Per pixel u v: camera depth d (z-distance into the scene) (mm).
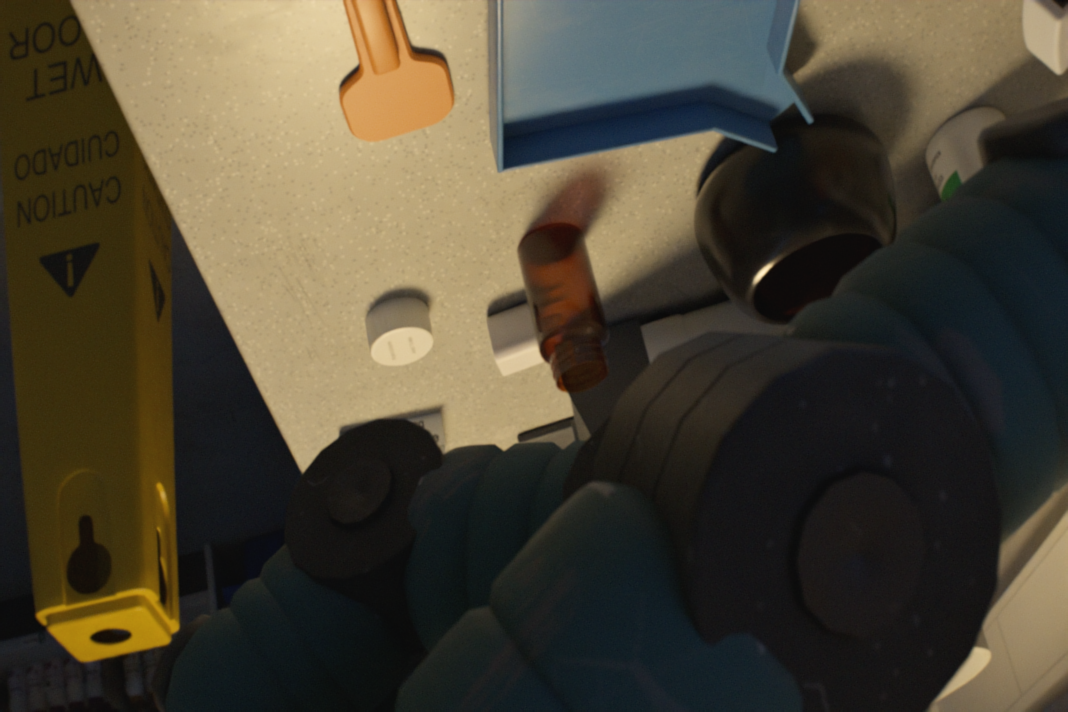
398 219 636
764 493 53
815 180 622
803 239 623
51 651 3099
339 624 91
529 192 645
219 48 508
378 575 90
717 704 53
